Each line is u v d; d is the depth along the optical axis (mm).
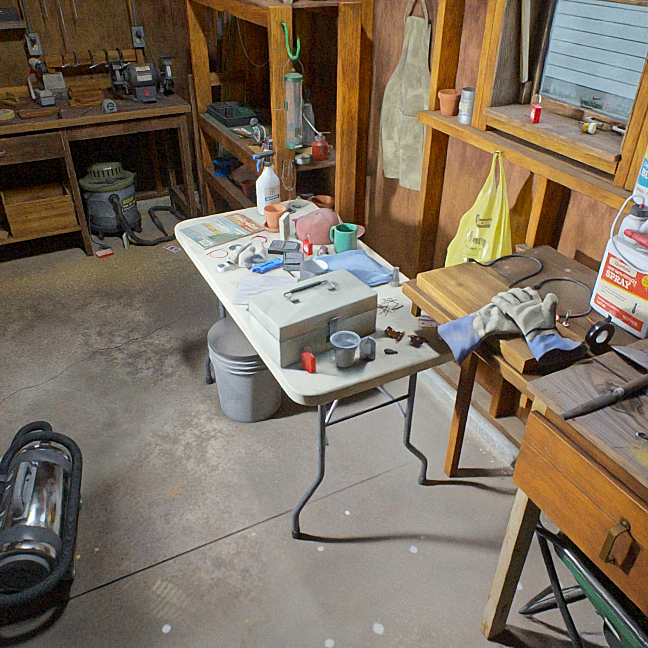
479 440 2492
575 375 1341
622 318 1550
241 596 1918
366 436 2508
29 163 4011
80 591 1929
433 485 2295
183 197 4129
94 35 3813
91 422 2567
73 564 1970
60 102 3616
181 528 2128
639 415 1235
